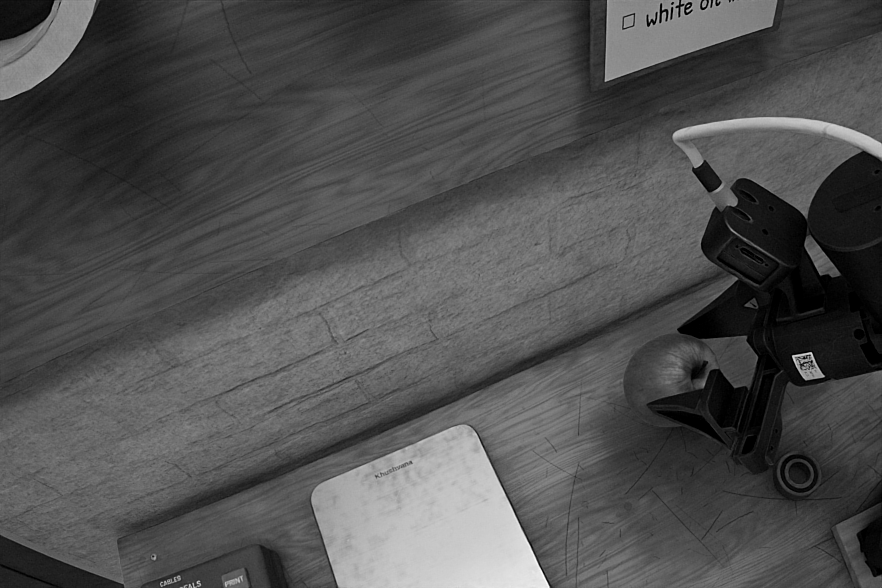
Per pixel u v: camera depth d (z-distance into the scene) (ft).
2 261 1.125
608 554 1.994
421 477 2.175
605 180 1.802
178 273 1.355
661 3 1.208
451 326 2.073
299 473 2.321
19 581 2.673
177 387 1.757
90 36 0.893
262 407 2.007
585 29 1.278
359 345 1.952
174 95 1.040
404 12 1.097
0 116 0.913
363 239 1.602
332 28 1.067
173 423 1.884
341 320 1.821
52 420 1.642
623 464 2.162
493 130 1.403
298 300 1.681
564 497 2.129
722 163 1.970
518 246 1.882
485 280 1.949
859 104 2.032
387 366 2.109
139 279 1.320
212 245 1.335
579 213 1.875
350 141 1.274
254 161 1.217
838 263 0.842
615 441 2.215
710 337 1.419
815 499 1.963
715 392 1.074
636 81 1.452
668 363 1.329
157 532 2.250
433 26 1.142
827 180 0.901
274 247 1.414
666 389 1.315
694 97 1.670
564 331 2.415
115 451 1.876
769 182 2.185
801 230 1.000
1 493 1.804
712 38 1.334
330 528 2.112
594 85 1.319
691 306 2.479
